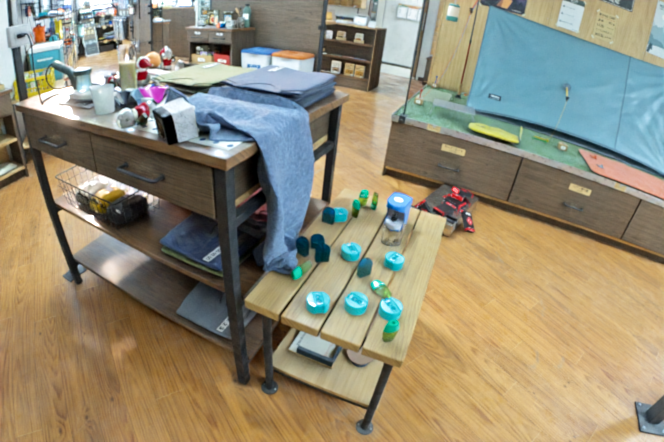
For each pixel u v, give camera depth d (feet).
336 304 2.902
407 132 7.521
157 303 3.822
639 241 6.525
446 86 11.015
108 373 3.356
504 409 3.613
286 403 3.491
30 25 8.713
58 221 3.776
